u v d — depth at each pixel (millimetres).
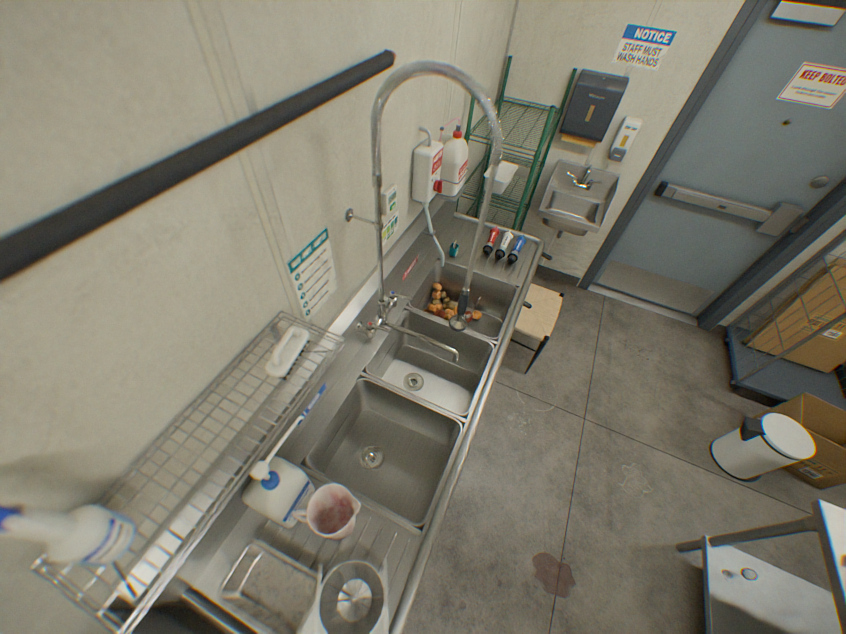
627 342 2853
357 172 1157
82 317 564
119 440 708
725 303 2750
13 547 597
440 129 1547
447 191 1771
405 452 1621
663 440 2341
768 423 1985
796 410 2147
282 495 994
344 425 1572
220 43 605
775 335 2323
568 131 2306
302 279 1085
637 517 2035
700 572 1882
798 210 2202
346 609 1017
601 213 2482
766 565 1700
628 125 2157
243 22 628
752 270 2574
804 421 2286
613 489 2125
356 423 1695
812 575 1902
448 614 1714
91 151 497
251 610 976
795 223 2300
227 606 943
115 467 723
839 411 2124
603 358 2739
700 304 2960
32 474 582
